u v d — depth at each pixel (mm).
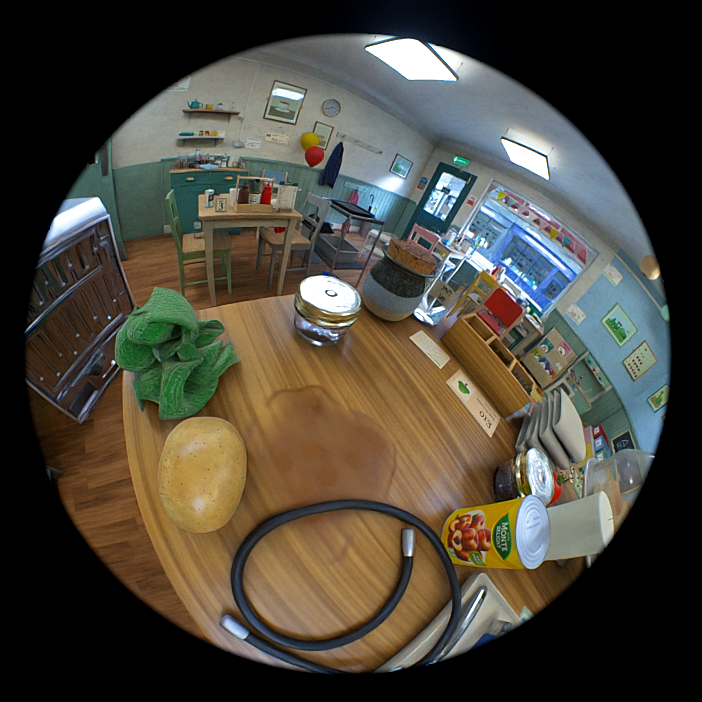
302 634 75
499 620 81
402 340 375
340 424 233
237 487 122
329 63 958
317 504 162
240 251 2060
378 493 193
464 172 2580
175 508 89
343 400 256
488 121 1166
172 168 1334
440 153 2716
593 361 1830
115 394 756
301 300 246
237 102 1094
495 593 112
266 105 1277
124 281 711
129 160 897
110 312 667
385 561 144
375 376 299
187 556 94
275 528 142
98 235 435
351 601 109
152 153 1030
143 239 1686
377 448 228
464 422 297
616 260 1218
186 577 80
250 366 241
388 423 255
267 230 1604
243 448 146
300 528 149
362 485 194
